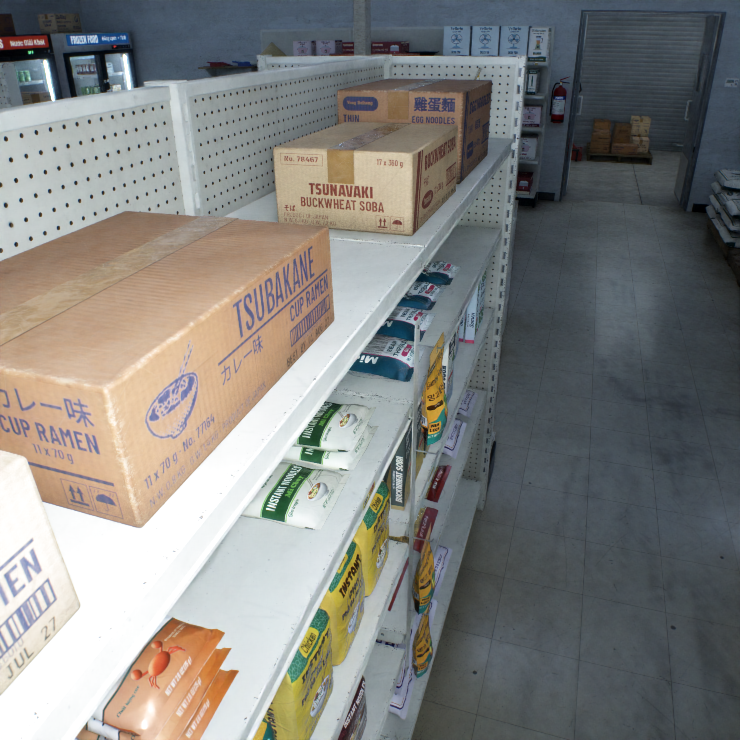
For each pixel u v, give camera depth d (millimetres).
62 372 418
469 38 6905
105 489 445
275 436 569
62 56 7497
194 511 473
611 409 3556
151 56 8627
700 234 6551
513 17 7035
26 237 804
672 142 10976
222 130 1207
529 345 4281
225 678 659
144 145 998
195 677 589
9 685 340
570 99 7243
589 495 2906
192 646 603
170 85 1027
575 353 4169
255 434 562
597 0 6696
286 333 646
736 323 4566
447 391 1720
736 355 4118
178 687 578
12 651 340
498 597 2391
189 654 598
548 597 2386
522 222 6968
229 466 521
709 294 5068
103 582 411
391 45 7191
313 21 7743
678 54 10358
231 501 518
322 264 714
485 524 2748
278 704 892
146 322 488
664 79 10586
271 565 829
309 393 634
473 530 2716
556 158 7595
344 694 1042
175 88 1027
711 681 2048
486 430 2625
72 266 609
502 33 6776
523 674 2097
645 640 2202
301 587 795
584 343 4299
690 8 6454
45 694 339
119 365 425
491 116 2071
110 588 406
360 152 1046
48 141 814
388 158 1035
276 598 780
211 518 476
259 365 598
